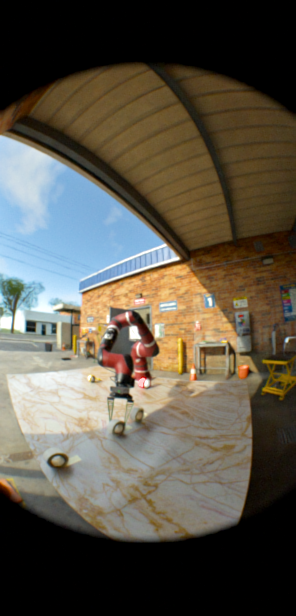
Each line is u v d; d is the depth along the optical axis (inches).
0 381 64.46
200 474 8.10
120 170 63.16
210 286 143.53
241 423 16.78
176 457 12.33
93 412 25.66
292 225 83.31
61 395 31.41
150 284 188.88
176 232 129.31
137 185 76.34
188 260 162.46
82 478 7.07
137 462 11.67
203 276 149.48
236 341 119.49
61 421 19.30
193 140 40.96
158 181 73.03
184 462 11.02
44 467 6.56
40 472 13.19
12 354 162.92
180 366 139.95
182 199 88.10
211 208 93.81
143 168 62.81
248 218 95.71
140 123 32.61
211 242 142.19
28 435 11.49
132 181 72.62
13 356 152.64
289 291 92.77
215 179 65.67
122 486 6.94
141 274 200.41
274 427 28.27
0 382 62.95
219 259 140.78
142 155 53.40
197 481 6.99
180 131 36.38
